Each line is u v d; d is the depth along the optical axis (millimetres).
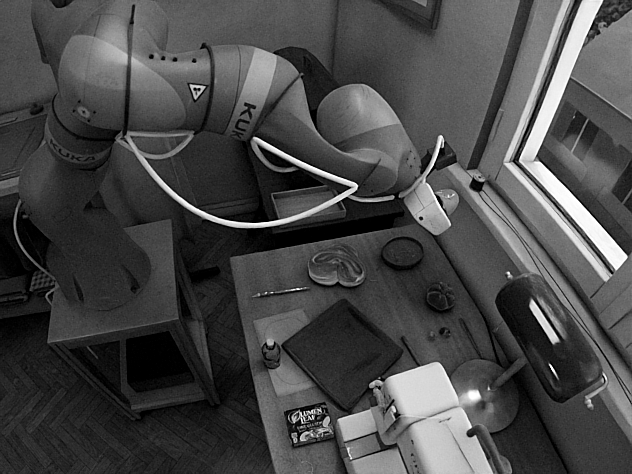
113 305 908
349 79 1516
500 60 684
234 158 1916
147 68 392
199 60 424
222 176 1977
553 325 513
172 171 1189
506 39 648
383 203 1159
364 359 798
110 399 1144
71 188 677
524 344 538
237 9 1367
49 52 814
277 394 757
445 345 849
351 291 951
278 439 692
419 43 961
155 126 449
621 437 511
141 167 1118
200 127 482
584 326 586
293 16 1453
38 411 1305
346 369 781
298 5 1421
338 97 533
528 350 529
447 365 813
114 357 1532
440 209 629
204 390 1274
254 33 1466
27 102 1332
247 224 501
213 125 481
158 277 994
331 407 743
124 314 906
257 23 1436
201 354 1424
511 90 692
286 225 1063
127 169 1093
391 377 502
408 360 822
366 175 524
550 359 491
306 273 985
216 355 1582
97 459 1212
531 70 622
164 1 1251
